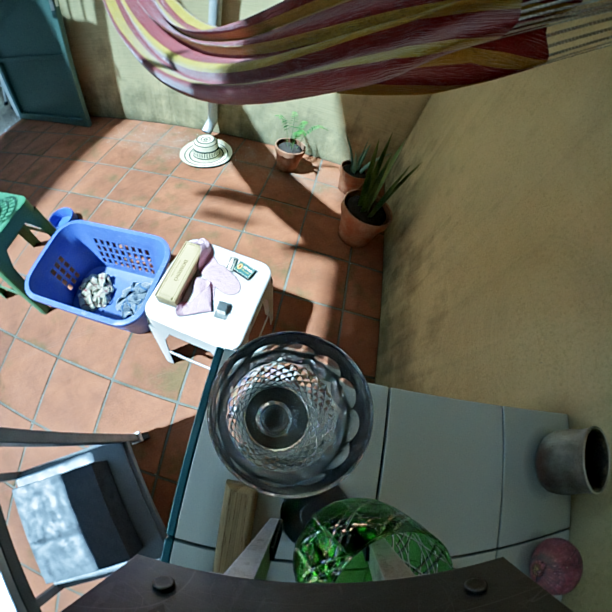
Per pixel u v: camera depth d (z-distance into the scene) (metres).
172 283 0.657
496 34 0.155
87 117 1.437
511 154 0.595
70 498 0.470
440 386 0.716
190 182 1.452
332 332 1.239
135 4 0.623
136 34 0.668
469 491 0.243
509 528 0.228
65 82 1.181
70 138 1.425
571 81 0.370
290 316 1.225
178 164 1.505
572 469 0.209
